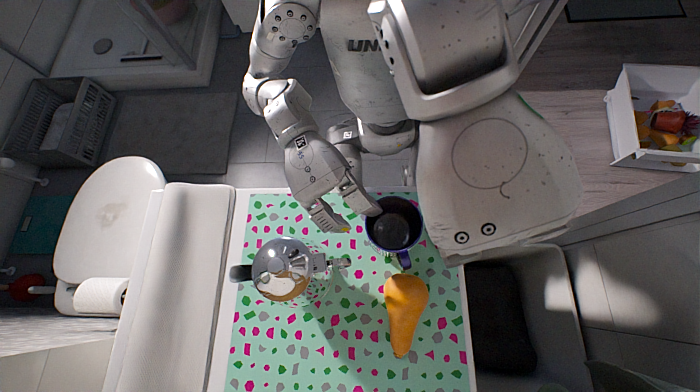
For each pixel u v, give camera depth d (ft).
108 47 5.839
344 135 2.490
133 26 6.021
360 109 1.854
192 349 1.633
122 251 3.228
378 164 4.925
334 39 1.349
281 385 1.539
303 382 1.534
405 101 0.541
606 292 2.262
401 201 1.577
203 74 5.623
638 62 5.108
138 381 1.597
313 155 1.283
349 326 1.601
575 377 2.506
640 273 1.968
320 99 5.459
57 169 5.482
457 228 0.560
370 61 1.415
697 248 1.617
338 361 1.551
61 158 5.085
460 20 0.434
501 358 3.016
